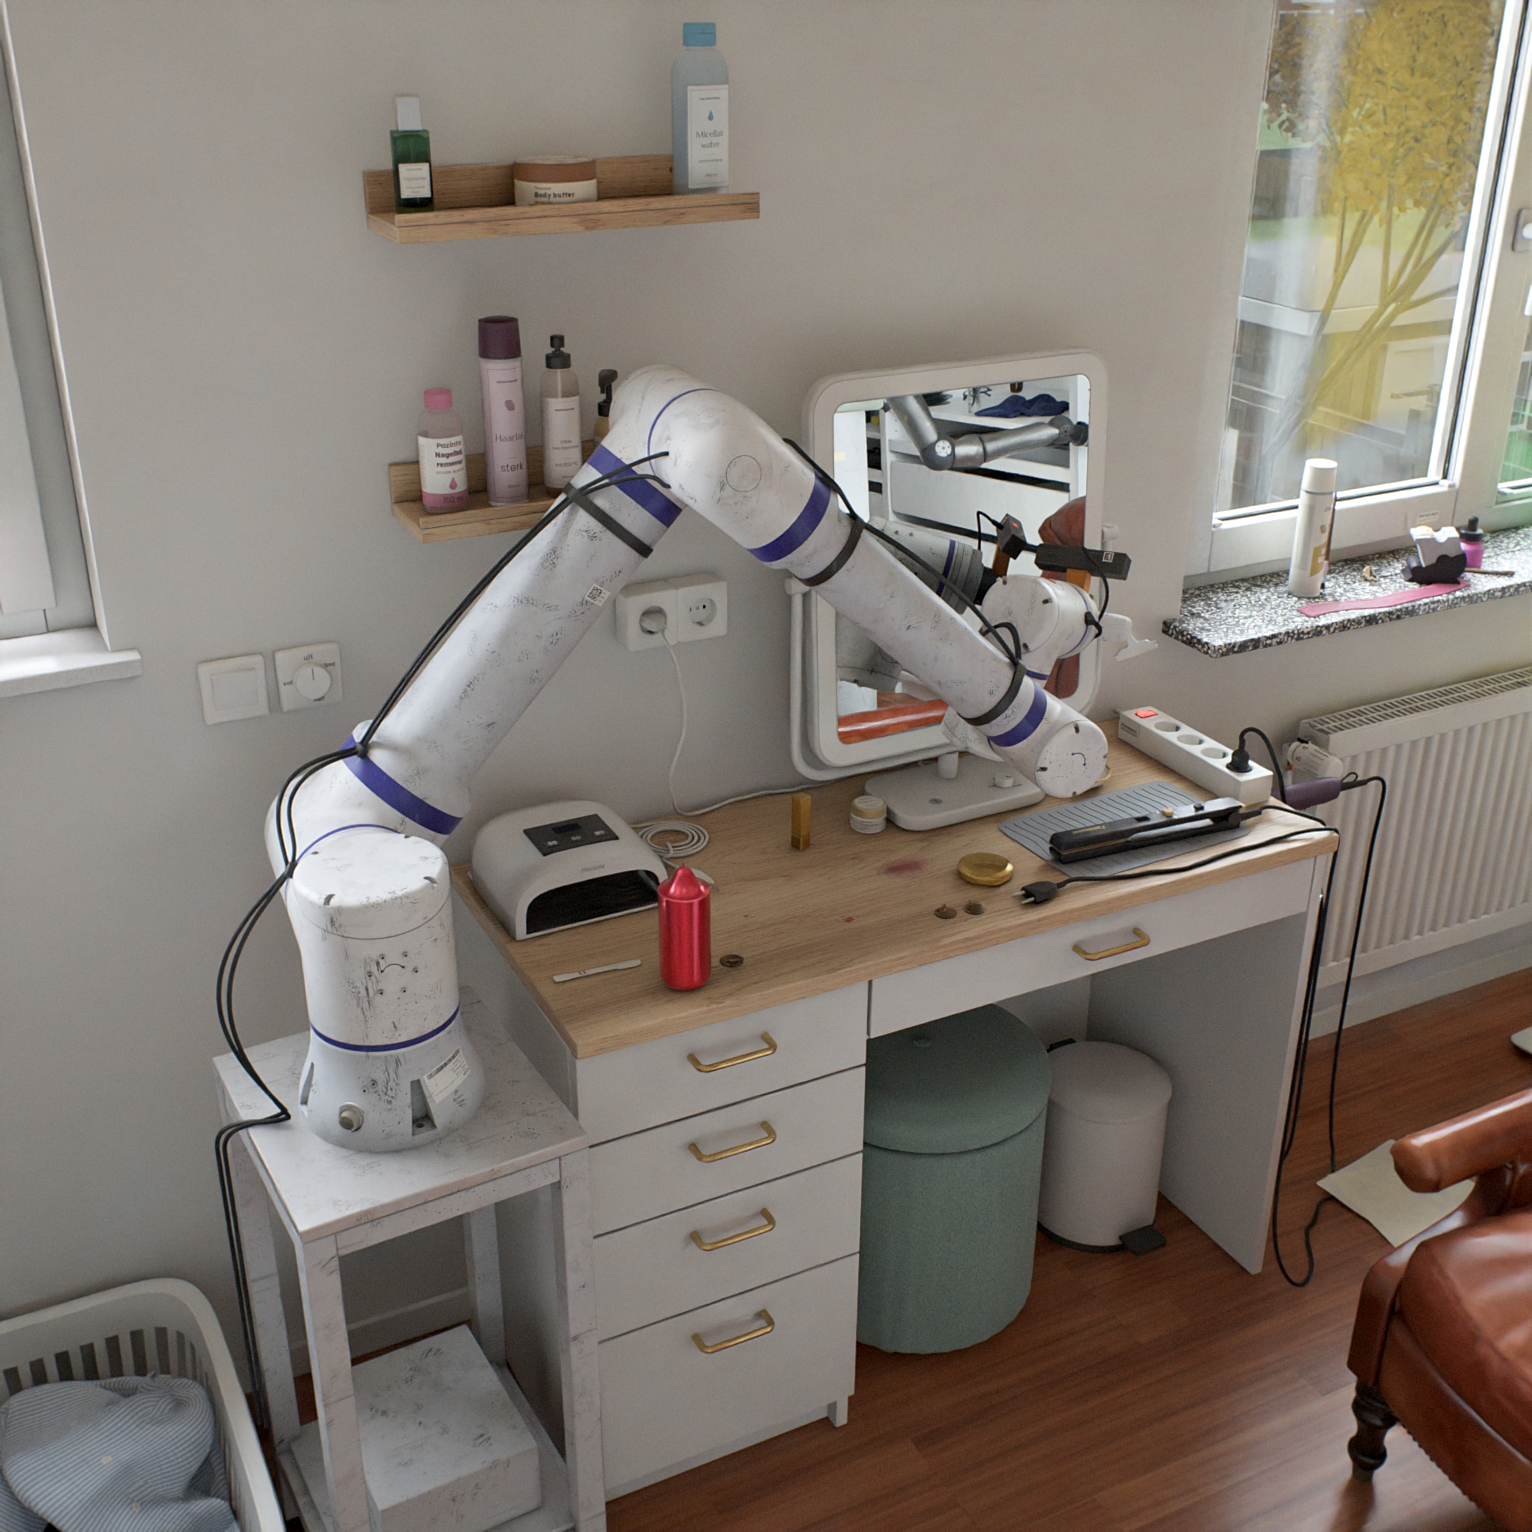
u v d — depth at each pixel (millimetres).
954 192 2266
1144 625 2699
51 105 1767
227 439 1969
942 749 2448
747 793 2479
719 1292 2175
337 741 2167
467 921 2248
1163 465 2596
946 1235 2392
